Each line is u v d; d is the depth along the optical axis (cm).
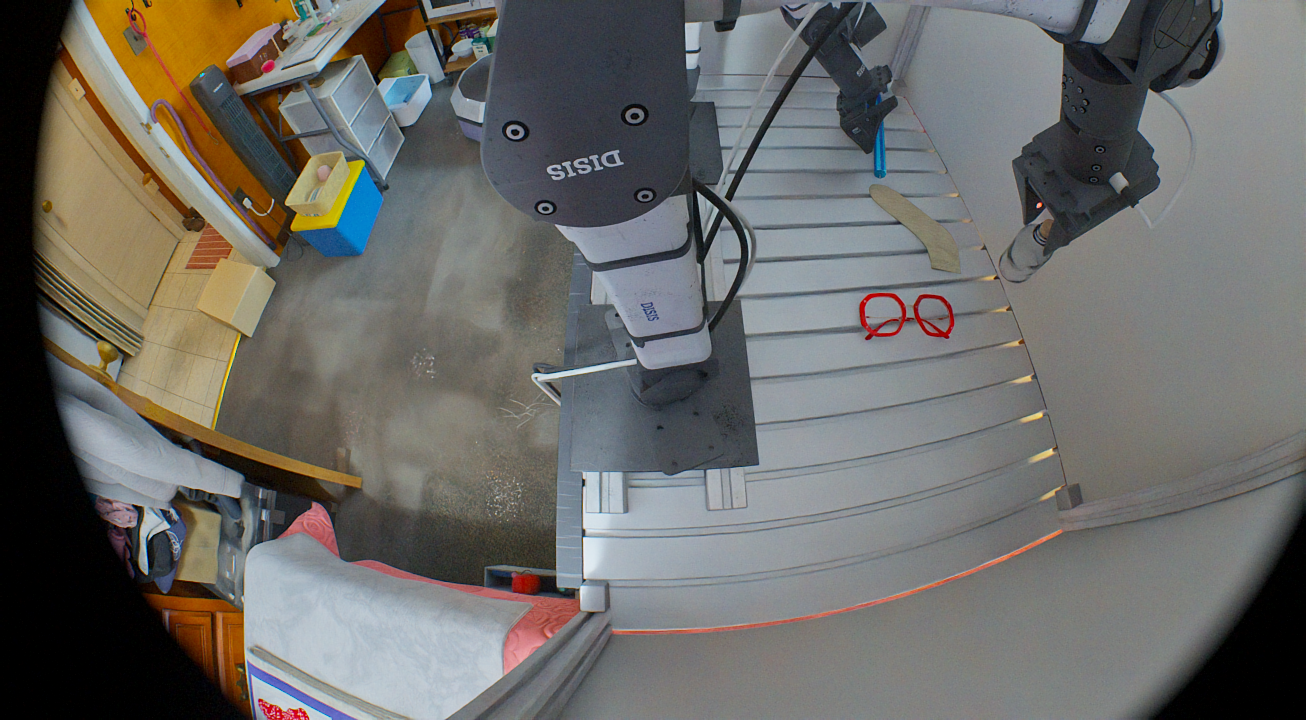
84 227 72.4
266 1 122.1
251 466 91.6
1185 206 26.7
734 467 40.3
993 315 55.7
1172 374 26.9
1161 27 10.4
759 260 61.6
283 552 45.7
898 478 42.7
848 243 62.9
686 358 30.8
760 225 64.6
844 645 24.1
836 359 52.0
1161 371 28.5
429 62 213.0
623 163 12.6
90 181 76.0
